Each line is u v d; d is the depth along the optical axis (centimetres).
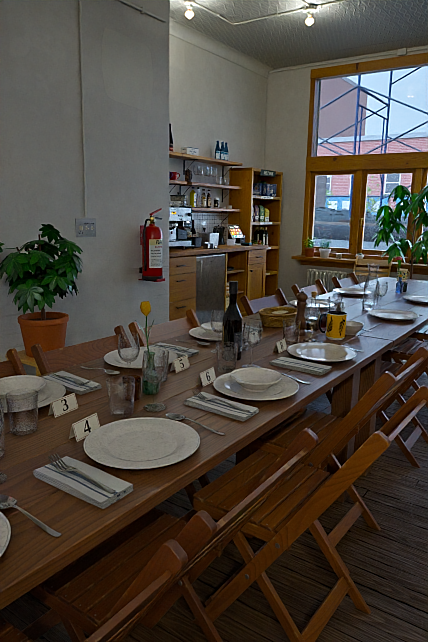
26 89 278.7
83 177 318.5
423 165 611.9
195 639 159.5
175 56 553.8
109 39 320.2
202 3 486.0
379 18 513.2
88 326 338.4
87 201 323.6
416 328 264.6
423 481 258.0
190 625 164.9
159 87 362.3
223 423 136.7
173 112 563.3
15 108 275.0
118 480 104.1
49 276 261.7
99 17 311.8
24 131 281.2
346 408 228.5
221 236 630.8
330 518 225.0
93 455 113.0
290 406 149.9
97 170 326.8
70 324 325.8
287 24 535.6
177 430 127.2
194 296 536.7
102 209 334.6
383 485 253.5
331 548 176.7
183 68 566.9
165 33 359.9
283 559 197.6
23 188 285.5
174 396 155.9
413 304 327.4
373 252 669.5
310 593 180.0
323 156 681.3
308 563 195.6
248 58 653.9
